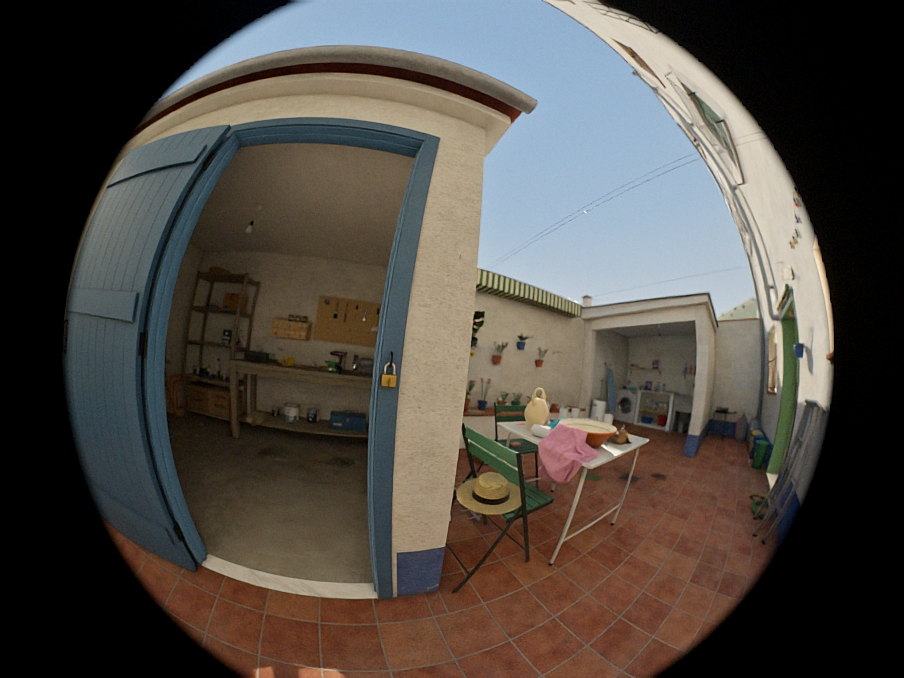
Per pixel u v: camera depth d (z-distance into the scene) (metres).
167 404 1.326
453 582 0.735
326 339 2.546
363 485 1.580
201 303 1.842
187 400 1.518
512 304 3.569
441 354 0.692
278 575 0.494
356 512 1.212
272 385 2.297
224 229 1.477
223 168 0.421
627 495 1.404
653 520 0.941
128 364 0.207
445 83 0.574
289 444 1.955
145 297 0.256
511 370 3.547
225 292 2.007
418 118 0.656
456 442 0.708
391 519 0.612
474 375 3.303
